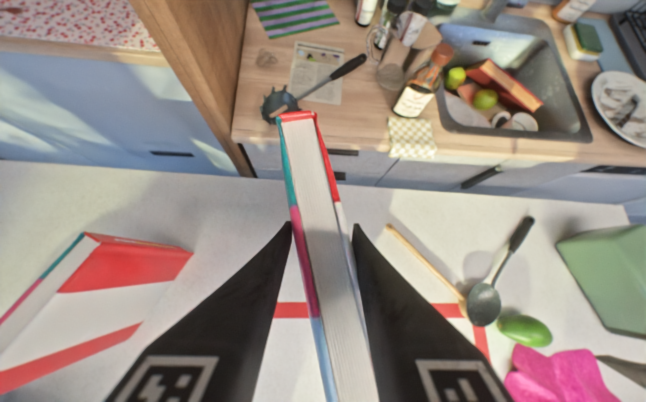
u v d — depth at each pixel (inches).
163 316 15.31
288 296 16.70
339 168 25.34
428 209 20.31
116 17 19.81
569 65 26.41
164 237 16.74
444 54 15.07
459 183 30.27
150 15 9.94
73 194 16.77
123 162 39.15
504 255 19.99
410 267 18.55
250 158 22.84
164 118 27.92
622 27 30.04
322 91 20.56
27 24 18.46
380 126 20.30
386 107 21.01
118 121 28.39
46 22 18.75
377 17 24.42
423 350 2.08
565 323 18.92
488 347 17.52
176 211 17.39
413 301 2.71
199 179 18.35
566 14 27.67
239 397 2.02
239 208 18.10
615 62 27.64
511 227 20.91
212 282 16.30
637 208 43.35
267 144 19.30
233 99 18.81
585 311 19.47
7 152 35.47
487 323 16.78
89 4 19.83
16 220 15.80
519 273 19.68
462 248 19.65
